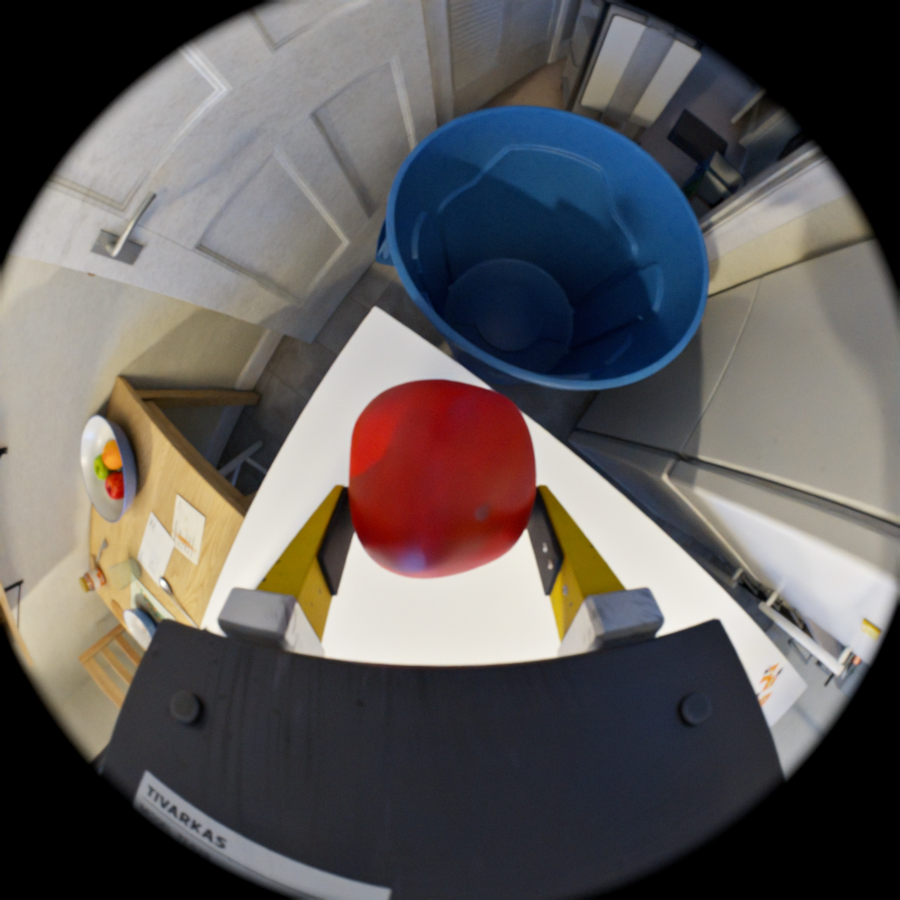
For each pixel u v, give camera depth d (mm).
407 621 446
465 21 472
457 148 516
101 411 580
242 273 670
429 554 77
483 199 749
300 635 61
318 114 448
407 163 455
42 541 430
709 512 487
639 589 62
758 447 357
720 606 421
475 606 437
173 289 500
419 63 457
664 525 1298
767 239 399
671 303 565
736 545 504
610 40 392
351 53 323
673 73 422
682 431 582
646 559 416
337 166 638
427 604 440
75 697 522
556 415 1267
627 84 587
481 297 1208
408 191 512
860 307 175
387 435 82
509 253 1137
